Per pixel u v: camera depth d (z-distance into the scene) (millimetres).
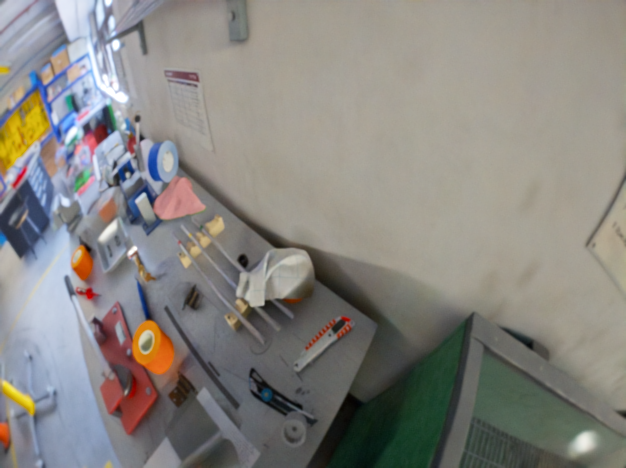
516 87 142
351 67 261
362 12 211
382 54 228
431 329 412
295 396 382
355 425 767
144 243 587
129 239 500
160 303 475
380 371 668
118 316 420
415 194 298
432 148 249
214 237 609
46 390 577
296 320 479
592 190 102
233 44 355
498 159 193
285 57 311
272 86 359
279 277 468
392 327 497
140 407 307
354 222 407
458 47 167
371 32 220
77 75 2465
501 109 166
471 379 210
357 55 247
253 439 326
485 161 207
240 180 597
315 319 481
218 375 393
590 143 89
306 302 506
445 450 165
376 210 360
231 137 520
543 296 203
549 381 170
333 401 377
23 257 1311
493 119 178
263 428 340
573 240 142
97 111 2170
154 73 644
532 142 152
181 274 532
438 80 202
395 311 460
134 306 458
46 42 1443
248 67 367
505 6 108
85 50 2404
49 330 947
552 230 166
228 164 597
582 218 124
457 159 232
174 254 569
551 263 179
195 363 402
